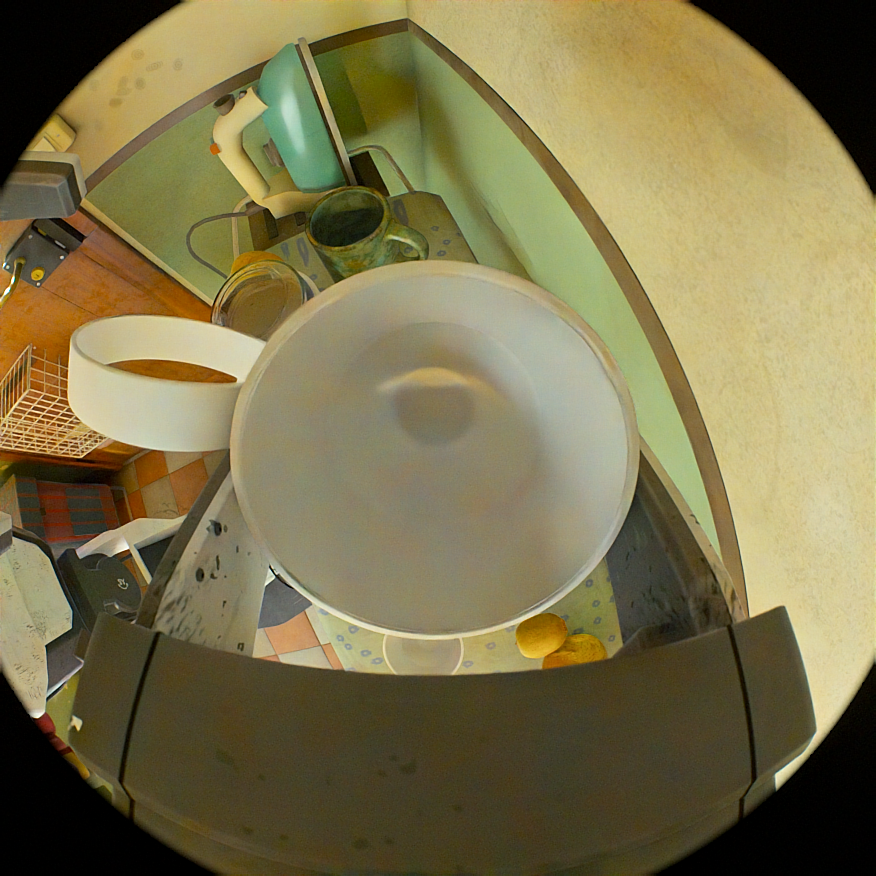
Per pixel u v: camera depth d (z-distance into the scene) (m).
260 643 1.251
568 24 0.126
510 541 0.099
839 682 0.085
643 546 0.068
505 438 0.114
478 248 0.568
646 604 0.063
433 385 0.120
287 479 0.086
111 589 0.423
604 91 0.150
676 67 0.092
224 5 0.168
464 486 0.118
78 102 0.164
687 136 0.120
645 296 0.230
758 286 0.130
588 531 0.081
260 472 0.077
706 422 0.215
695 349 0.202
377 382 0.111
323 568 0.087
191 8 0.145
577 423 0.086
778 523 0.160
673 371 0.233
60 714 0.571
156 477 1.349
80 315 0.532
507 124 0.279
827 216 0.069
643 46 0.098
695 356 0.204
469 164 0.423
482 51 0.229
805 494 0.133
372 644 0.407
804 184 0.072
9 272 0.284
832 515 0.112
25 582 0.225
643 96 0.127
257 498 0.076
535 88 0.208
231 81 0.299
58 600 0.271
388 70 0.386
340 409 0.105
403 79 0.411
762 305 0.132
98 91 0.174
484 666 0.398
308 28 0.265
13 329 0.402
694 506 0.257
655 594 0.060
